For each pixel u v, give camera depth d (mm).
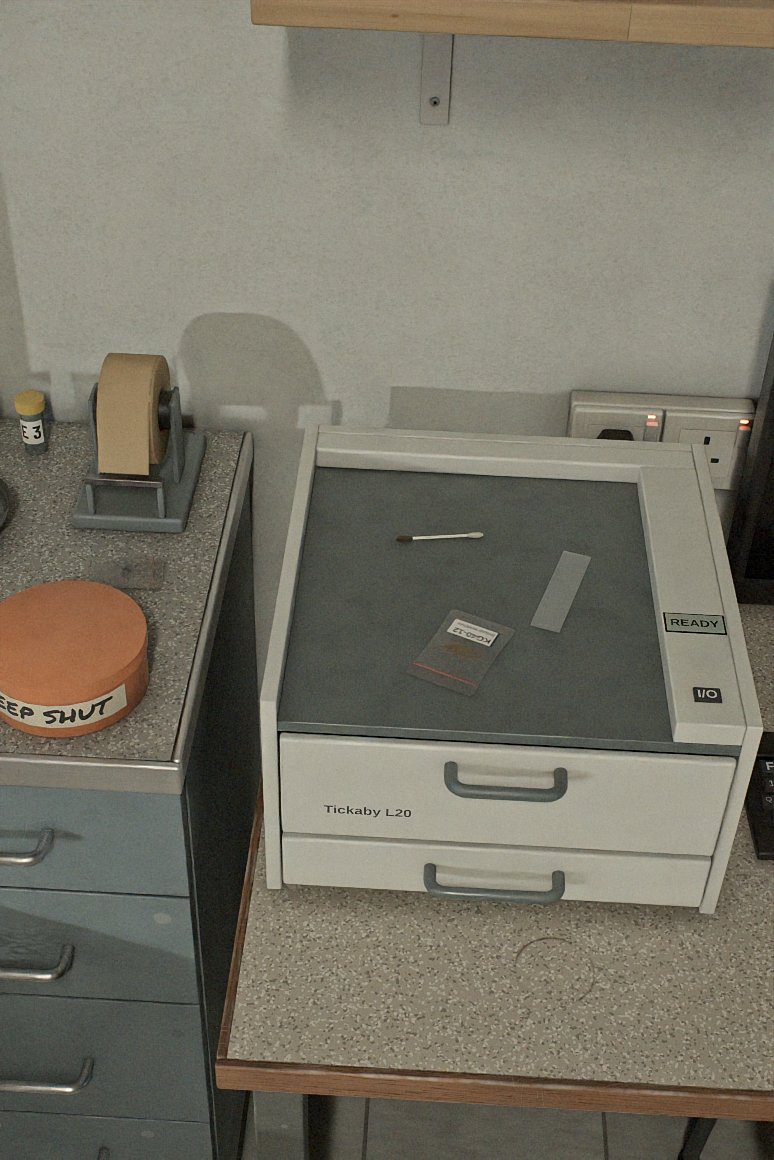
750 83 1206
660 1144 1840
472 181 1271
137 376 1266
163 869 1202
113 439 1264
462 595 1183
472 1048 1085
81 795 1150
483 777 1085
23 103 1246
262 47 1207
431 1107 1871
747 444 1387
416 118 1238
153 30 1202
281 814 1126
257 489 1489
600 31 941
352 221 1300
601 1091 1063
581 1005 1116
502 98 1224
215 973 1412
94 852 1193
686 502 1256
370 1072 1067
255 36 1201
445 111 1231
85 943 1270
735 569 1327
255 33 1200
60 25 1203
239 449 1413
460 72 1212
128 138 1261
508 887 1163
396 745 1070
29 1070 1399
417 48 1201
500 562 1218
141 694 1140
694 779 1076
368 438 1318
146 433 1261
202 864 1279
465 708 1083
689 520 1237
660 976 1139
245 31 1199
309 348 1383
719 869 1146
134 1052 1371
